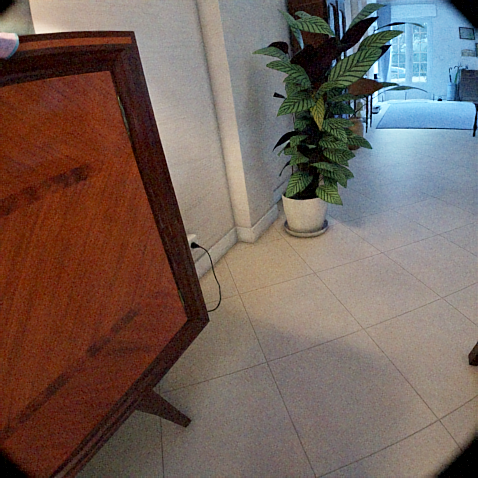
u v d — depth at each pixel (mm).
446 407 719
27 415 388
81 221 451
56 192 409
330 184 1529
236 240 1780
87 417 491
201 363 1030
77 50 385
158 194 583
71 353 456
